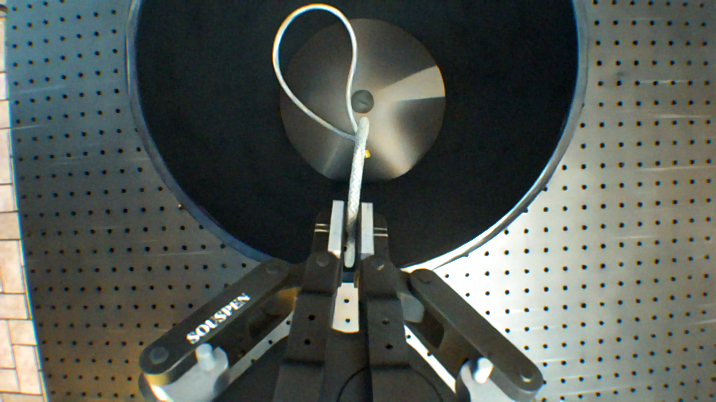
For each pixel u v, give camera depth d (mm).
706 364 480
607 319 476
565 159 462
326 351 119
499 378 120
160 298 481
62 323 485
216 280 478
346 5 422
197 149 305
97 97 463
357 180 181
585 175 463
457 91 425
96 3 454
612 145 460
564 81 257
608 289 473
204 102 334
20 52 459
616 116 457
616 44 456
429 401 110
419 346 481
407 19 427
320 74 447
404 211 381
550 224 468
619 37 450
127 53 242
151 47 262
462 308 138
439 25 407
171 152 264
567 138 243
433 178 410
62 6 454
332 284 141
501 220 248
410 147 452
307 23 426
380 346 117
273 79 434
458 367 136
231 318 125
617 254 470
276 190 377
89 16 455
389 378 106
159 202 471
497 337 129
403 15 424
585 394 484
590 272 472
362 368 117
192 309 481
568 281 473
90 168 469
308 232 331
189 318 123
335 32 443
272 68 428
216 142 337
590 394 484
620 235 468
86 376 490
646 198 464
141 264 478
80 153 468
